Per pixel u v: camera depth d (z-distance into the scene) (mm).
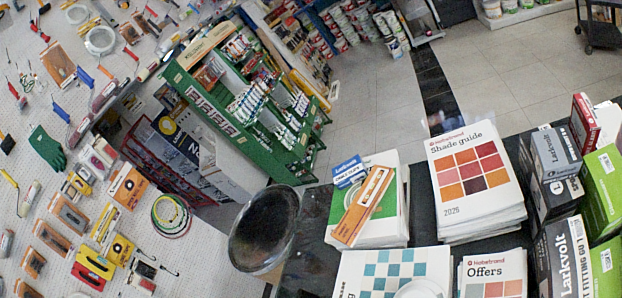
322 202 906
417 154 2007
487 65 2054
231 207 3430
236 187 2799
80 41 1012
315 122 3159
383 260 498
